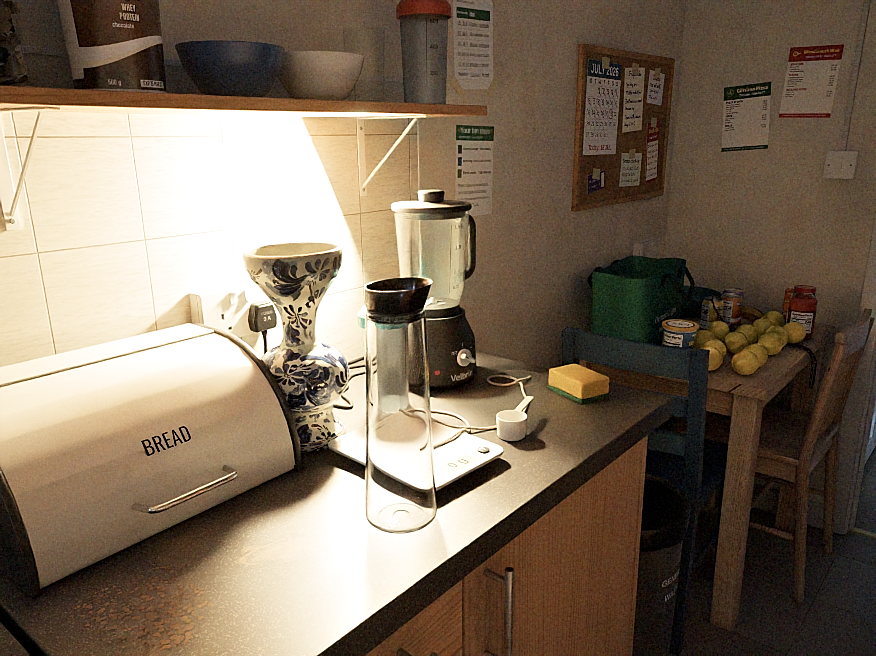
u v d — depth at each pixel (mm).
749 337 2063
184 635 669
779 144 2312
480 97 1636
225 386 938
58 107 783
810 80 2218
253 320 1187
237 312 1179
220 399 922
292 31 1210
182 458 857
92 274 1019
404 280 818
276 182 1236
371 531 835
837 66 2164
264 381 977
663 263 2215
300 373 1000
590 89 1994
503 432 1071
